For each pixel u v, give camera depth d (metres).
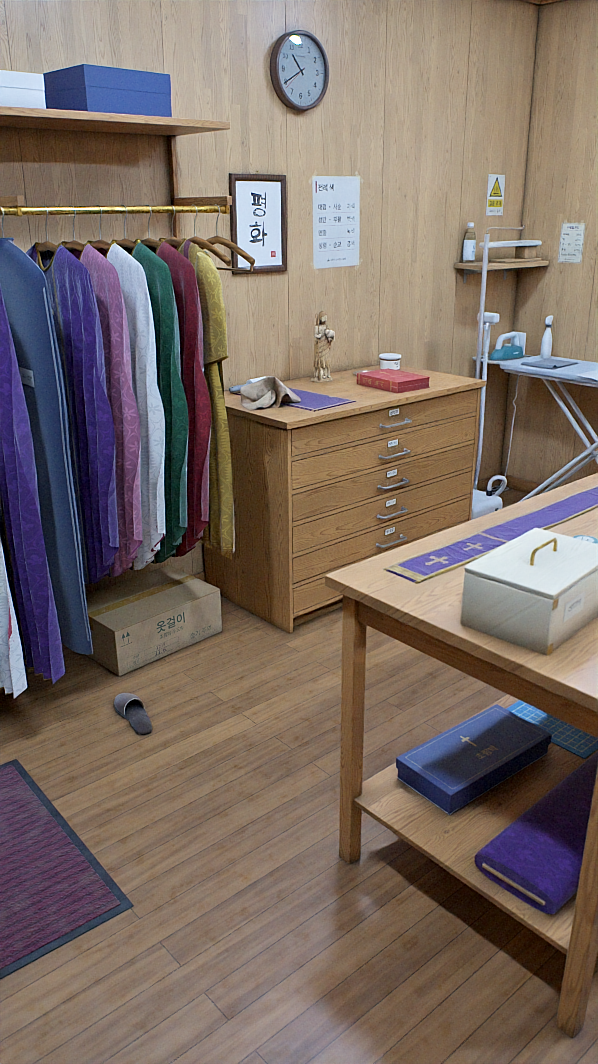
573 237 4.551
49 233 2.990
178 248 2.902
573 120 4.384
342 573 1.981
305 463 3.282
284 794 2.536
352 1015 1.832
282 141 3.539
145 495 2.926
